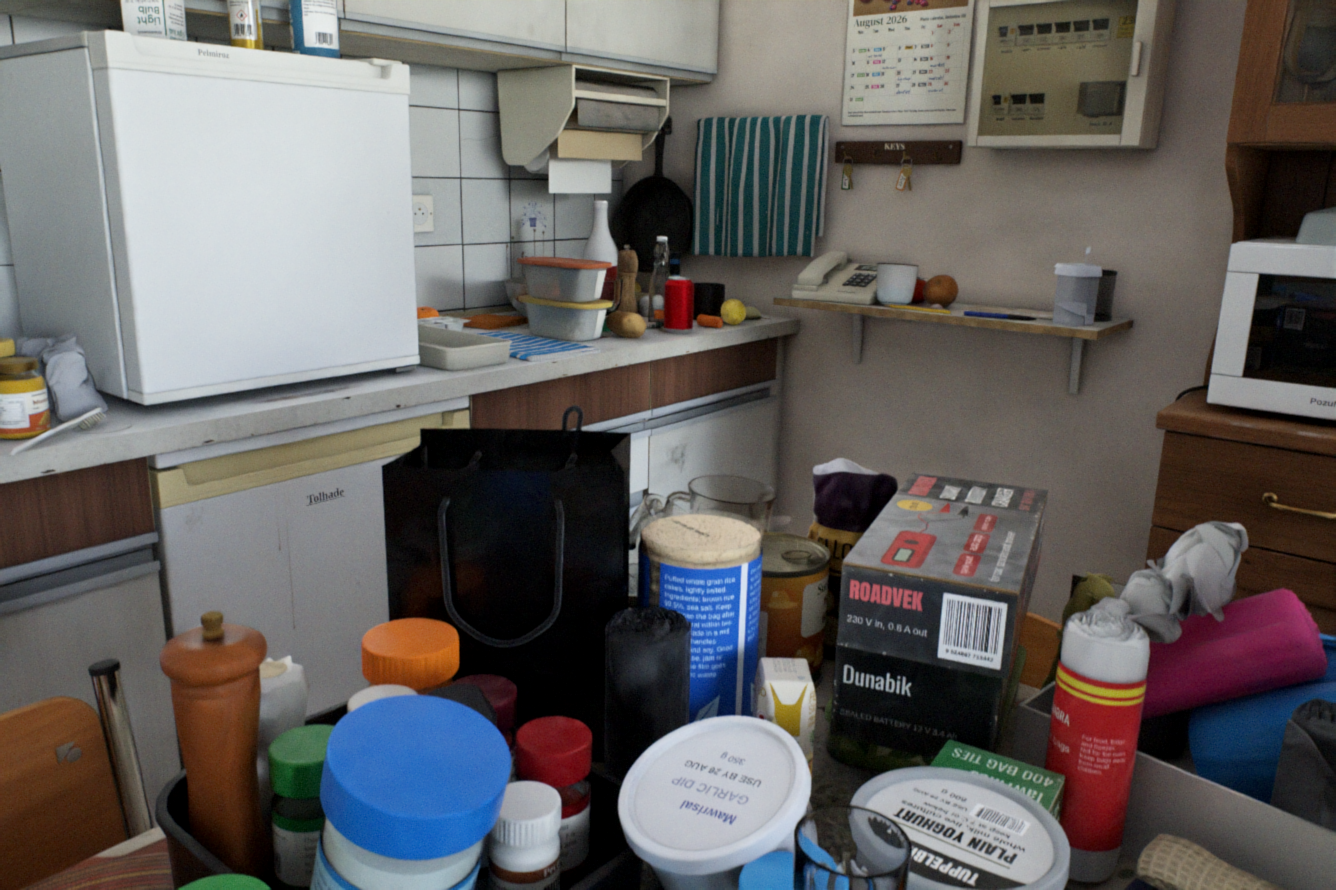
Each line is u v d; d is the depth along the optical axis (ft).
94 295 4.812
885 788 1.984
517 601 2.484
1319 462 5.022
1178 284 6.626
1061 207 7.003
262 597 5.096
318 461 5.208
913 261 7.759
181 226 4.667
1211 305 6.526
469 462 2.769
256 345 5.051
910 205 7.694
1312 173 6.000
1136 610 2.281
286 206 5.048
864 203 7.931
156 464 4.567
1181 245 6.574
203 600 4.854
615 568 2.466
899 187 7.623
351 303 5.429
